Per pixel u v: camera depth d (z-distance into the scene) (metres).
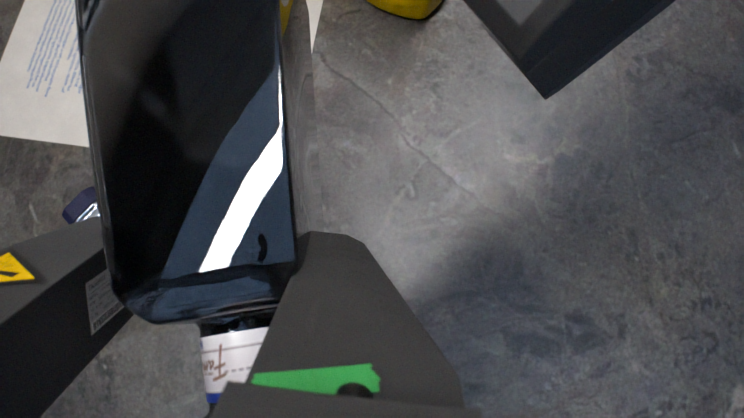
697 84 0.344
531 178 0.332
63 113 0.360
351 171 0.339
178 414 0.305
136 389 0.310
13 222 0.341
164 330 0.318
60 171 0.349
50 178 0.348
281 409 0.057
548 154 0.336
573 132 0.339
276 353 0.078
